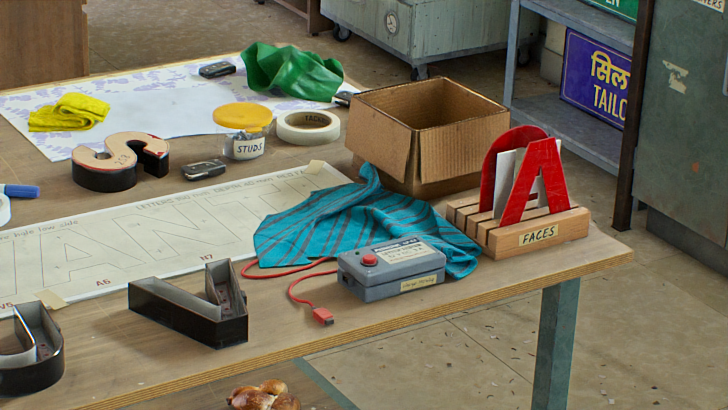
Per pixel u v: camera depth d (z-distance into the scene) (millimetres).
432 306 2098
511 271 2198
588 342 3624
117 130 2591
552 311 2319
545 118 4593
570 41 4630
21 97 2707
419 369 3488
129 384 1894
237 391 2890
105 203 2346
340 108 2724
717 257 3956
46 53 4036
